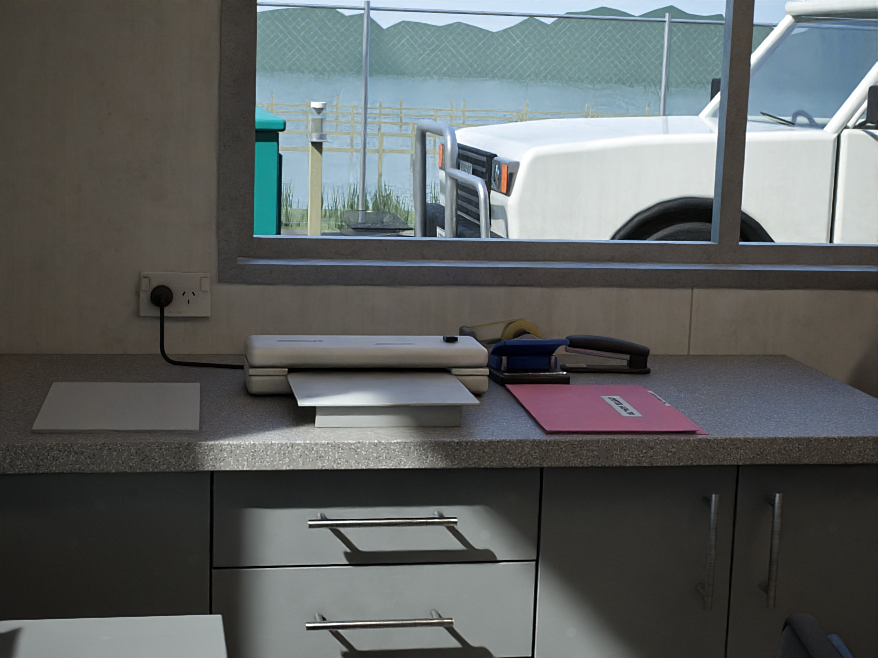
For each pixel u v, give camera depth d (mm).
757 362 2759
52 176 2574
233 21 2581
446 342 2417
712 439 2183
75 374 2453
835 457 2220
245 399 2318
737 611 2277
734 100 2863
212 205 2628
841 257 2951
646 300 2791
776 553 2224
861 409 2400
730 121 2868
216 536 2121
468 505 2177
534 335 2682
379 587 2174
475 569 2195
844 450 2221
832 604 2302
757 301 2828
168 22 2567
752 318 2832
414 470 2155
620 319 2788
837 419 2324
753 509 2255
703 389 2509
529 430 2185
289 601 2154
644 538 2232
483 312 2741
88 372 2472
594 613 2237
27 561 2081
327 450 2087
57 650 1781
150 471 2050
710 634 2275
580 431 2177
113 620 1881
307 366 2338
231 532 2124
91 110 2568
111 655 1772
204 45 2583
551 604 2223
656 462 2173
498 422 2227
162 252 2626
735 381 2583
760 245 2918
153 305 2628
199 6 2571
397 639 2191
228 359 2617
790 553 2276
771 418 2315
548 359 2539
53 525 2079
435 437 2125
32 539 2077
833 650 1402
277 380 2330
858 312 2867
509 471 2180
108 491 2085
